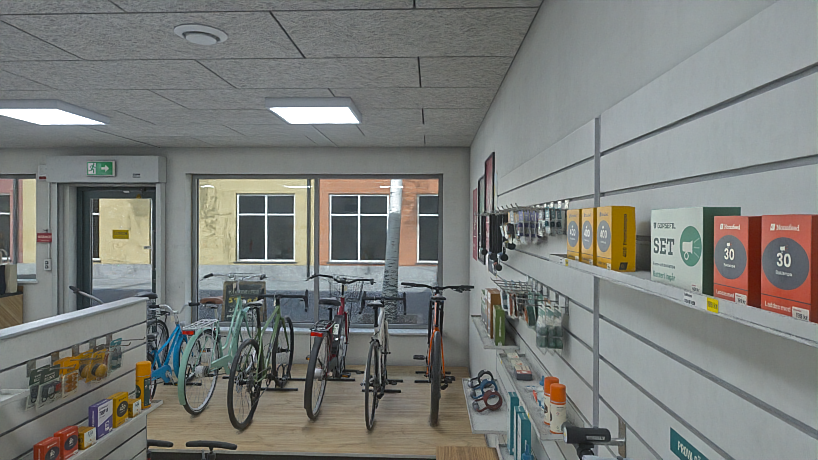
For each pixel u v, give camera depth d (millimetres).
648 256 974
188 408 4104
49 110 3685
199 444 2513
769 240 497
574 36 1562
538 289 1978
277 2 2013
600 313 1254
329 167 5843
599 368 1259
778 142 613
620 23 1181
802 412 572
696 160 803
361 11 2095
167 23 2230
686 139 835
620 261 933
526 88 2349
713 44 756
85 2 2020
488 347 2387
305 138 5264
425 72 2940
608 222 949
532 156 2202
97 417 1974
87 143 5665
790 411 591
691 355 816
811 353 559
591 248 1050
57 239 5955
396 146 5788
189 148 5913
